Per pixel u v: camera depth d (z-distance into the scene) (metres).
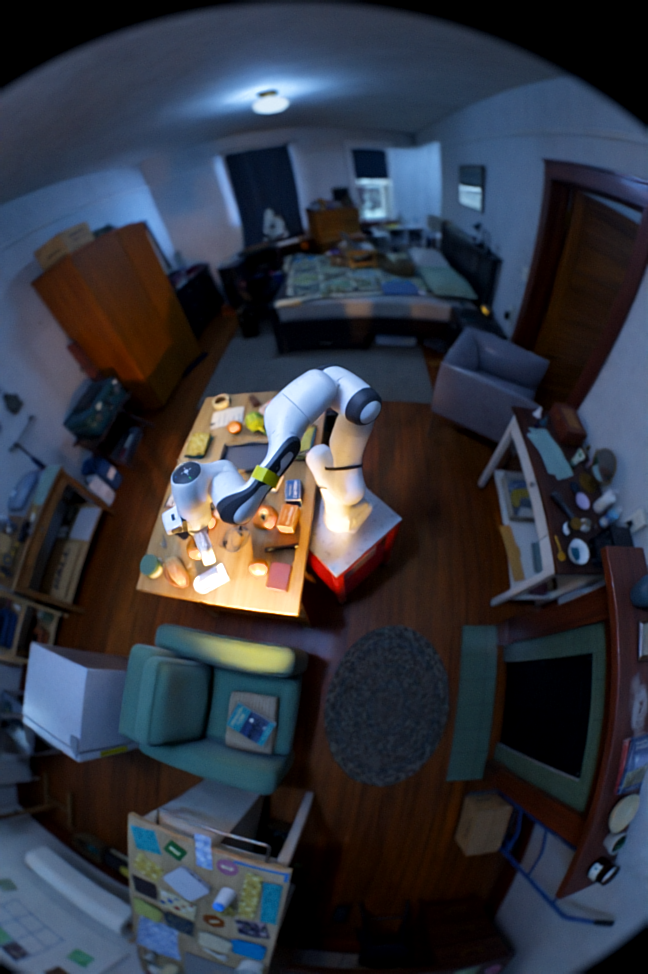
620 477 0.860
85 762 1.478
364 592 1.787
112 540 2.296
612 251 0.618
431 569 1.770
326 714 1.505
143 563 1.208
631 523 0.758
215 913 0.437
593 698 0.617
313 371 0.639
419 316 2.336
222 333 3.519
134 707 0.971
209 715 1.216
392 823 1.122
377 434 2.287
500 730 1.251
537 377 1.607
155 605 1.974
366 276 2.561
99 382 2.210
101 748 0.950
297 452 0.683
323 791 1.293
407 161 2.404
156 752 1.011
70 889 0.476
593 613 0.717
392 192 3.021
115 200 1.653
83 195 1.246
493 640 1.499
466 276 2.180
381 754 1.344
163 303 2.418
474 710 1.346
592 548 0.894
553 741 0.760
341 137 1.921
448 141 1.131
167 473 2.496
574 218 0.596
